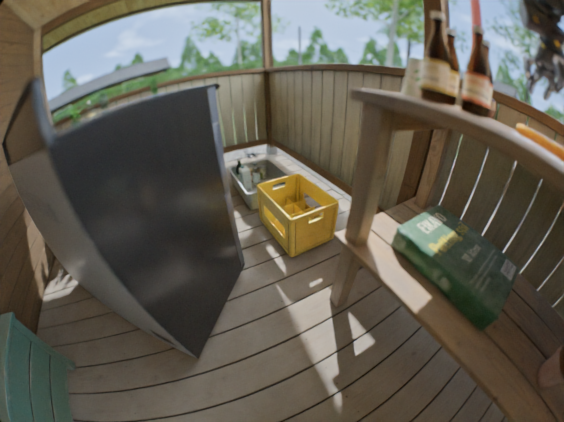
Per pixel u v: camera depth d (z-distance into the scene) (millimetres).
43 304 701
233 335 794
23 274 603
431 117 298
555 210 317
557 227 312
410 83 427
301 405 554
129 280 374
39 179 241
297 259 1144
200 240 652
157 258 465
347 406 534
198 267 653
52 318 654
